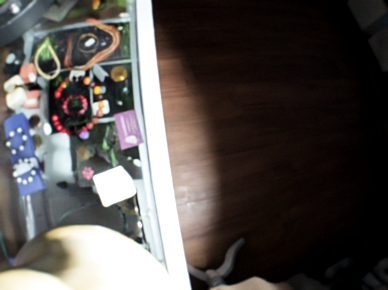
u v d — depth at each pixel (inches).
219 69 53.31
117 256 3.11
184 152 48.08
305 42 61.82
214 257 45.14
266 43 58.04
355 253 51.96
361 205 55.73
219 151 49.58
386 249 49.33
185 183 46.95
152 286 3.01
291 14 63.36
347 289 39.01
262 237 47.94
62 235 3.19
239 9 58.78
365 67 63.82
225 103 51.93
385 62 58.92
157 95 11.99
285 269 47.53
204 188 47.51
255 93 54.05
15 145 18.29
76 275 2.02
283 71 57.29
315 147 55.04
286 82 56.77
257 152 51.31
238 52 55.42
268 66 56.51
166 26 52.91
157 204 11.01
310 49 61.68
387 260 30.32
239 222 47.59
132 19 34.83
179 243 10.83
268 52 57.50
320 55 62.25
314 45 62.57
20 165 18.09
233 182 48.95
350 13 65.18
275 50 58.21
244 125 51.87
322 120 57.21
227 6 58.12
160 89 49.55
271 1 62.66
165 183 11.26
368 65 62.13
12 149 17.96
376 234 55.71
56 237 3.13
